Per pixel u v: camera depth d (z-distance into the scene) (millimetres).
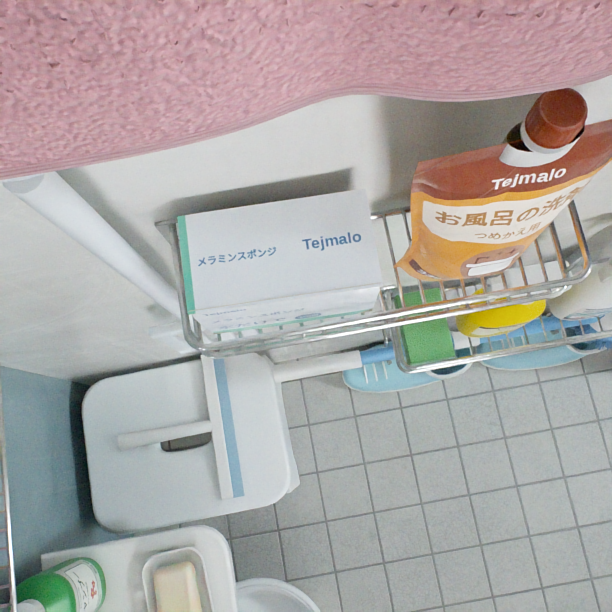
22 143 175
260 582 1162
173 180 402
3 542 794
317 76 180
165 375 1053
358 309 477
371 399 1328
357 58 176
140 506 1008
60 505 973
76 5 126
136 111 167
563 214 639
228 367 1053
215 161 387
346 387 1336
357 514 1279
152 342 901
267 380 1045
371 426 1316
